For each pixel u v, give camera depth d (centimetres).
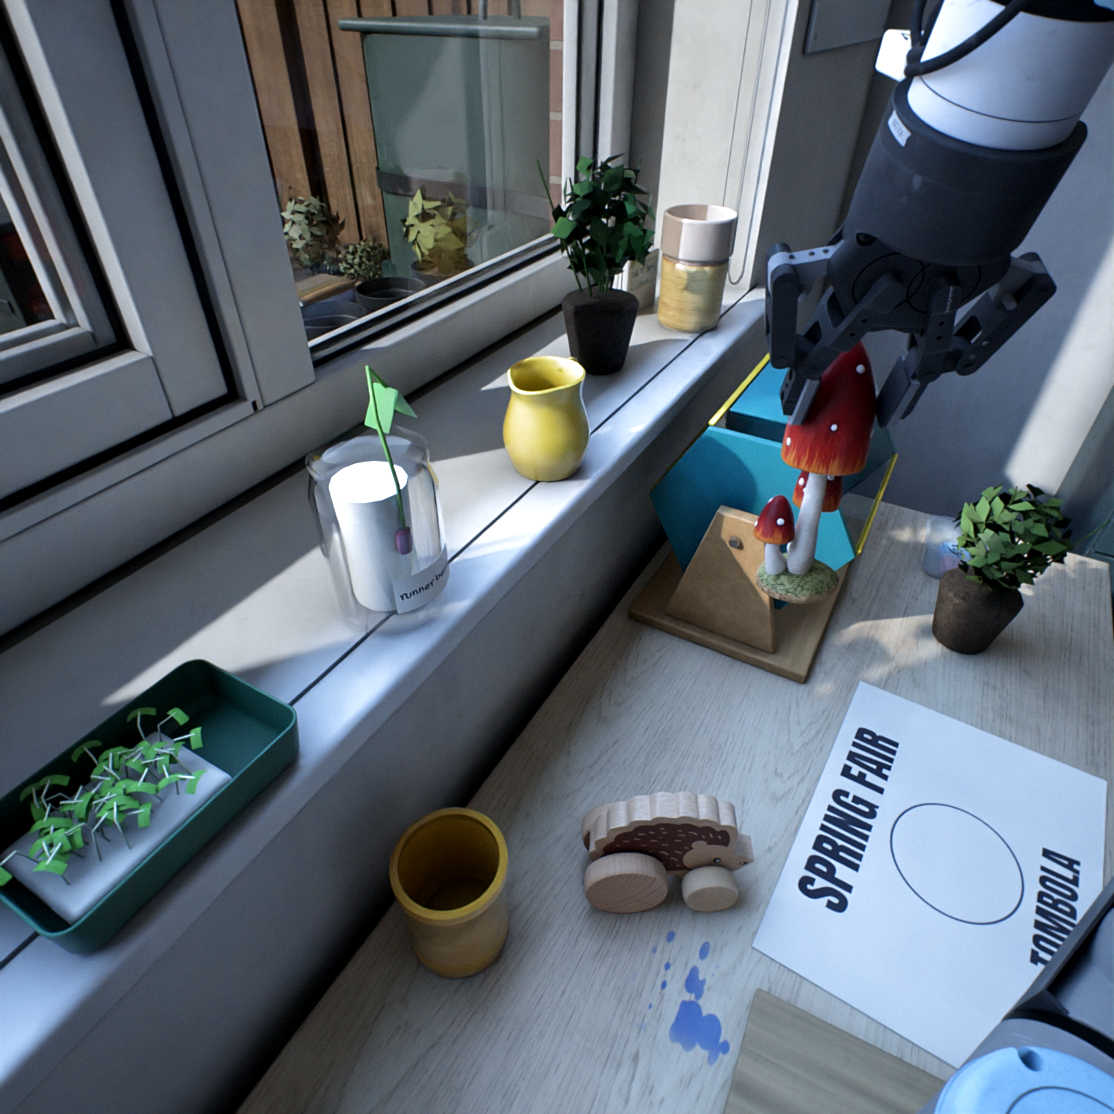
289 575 46.8
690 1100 43.6
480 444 60.6
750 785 61.0
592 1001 47.8
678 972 49.3
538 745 64.0
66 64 36.7
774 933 51.3
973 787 60.9
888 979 49.0
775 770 62.2
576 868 55.0
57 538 42.8
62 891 28.8
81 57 37.2
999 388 133.8
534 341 78.5
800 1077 43.5
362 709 38.3
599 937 51.1
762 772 62.0
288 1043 45.8
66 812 31.5
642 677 70.4
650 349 77.1
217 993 41.1
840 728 65.8
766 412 66.1
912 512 93.5
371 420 37.8
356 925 53.4
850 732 65.3
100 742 32.8
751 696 68.7
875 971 49.4
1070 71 24.4
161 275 44.4
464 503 53.6
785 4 74.9
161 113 40.7
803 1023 45.8
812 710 67.4
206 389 49.7
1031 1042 29.4
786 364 37.6
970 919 52.2
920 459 148.2
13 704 38.2
